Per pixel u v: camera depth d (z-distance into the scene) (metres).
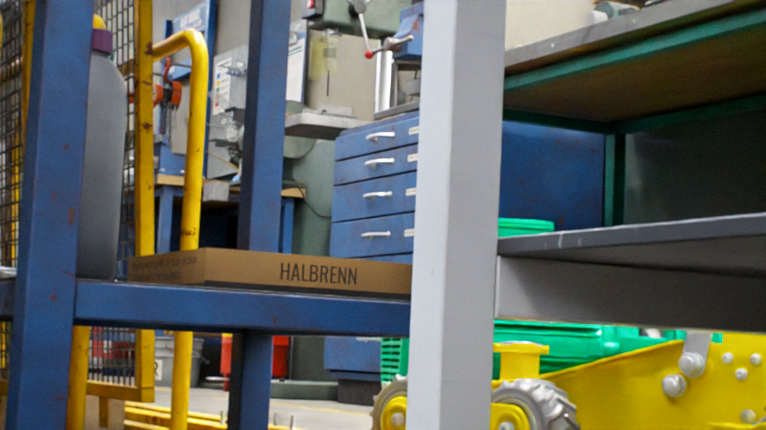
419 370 0.948
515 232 2.570
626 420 1.837
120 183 1.288
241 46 6.994
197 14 7.613
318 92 6.224
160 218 5.990
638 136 4.206
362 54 5.874
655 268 1.010
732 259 0.900
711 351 1.769
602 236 0.857
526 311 0.961
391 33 5.160
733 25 2.833
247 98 1.802
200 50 2.137
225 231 6.788
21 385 1.145
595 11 3.442
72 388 2.014
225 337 5.267
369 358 4.354
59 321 1.162
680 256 0.895
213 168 7.187
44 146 1.166
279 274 1.316
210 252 1.288
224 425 2.142
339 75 6.051
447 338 0.931
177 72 7.745
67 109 1.177
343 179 4.622
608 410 1.856
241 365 1.744
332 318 1.275
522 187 4.189
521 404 1.847
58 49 1.177
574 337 2.504
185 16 7.781
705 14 2.894
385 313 1.299
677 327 1.020
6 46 2.020
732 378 1.747
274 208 1.776
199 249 1.303
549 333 2.481
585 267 0.985
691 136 3.994
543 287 0.968
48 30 1.174
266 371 1.756
